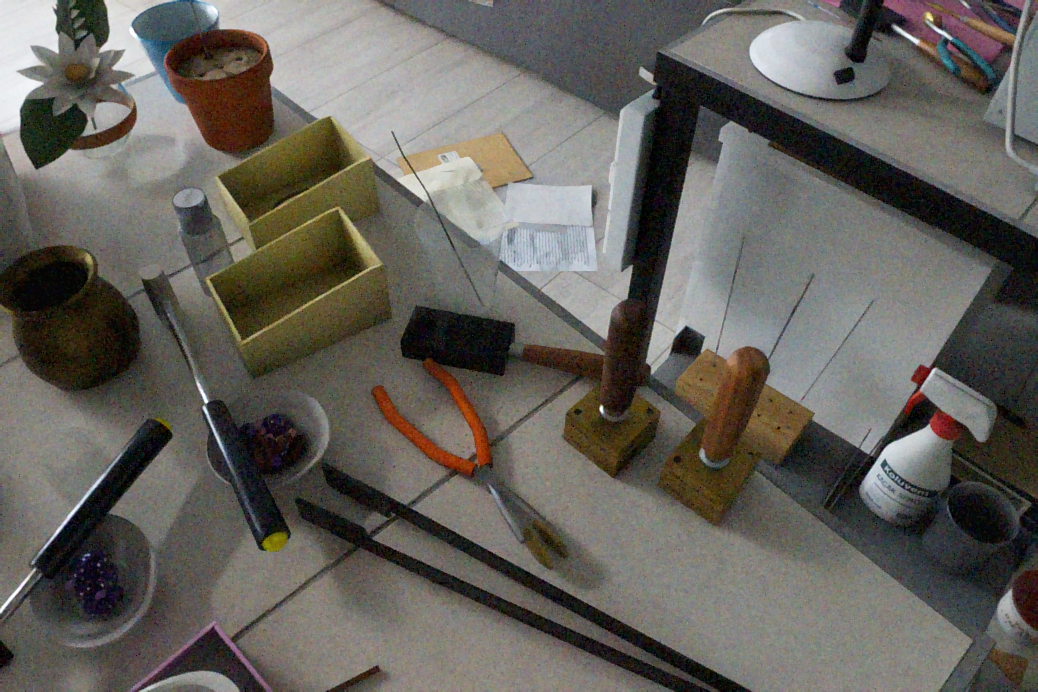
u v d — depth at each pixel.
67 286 0.630
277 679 0.481
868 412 1.222
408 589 0.520
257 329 0.661
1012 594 1.226
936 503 0.996
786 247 1.161
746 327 1.316
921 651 0.497
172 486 0.566
